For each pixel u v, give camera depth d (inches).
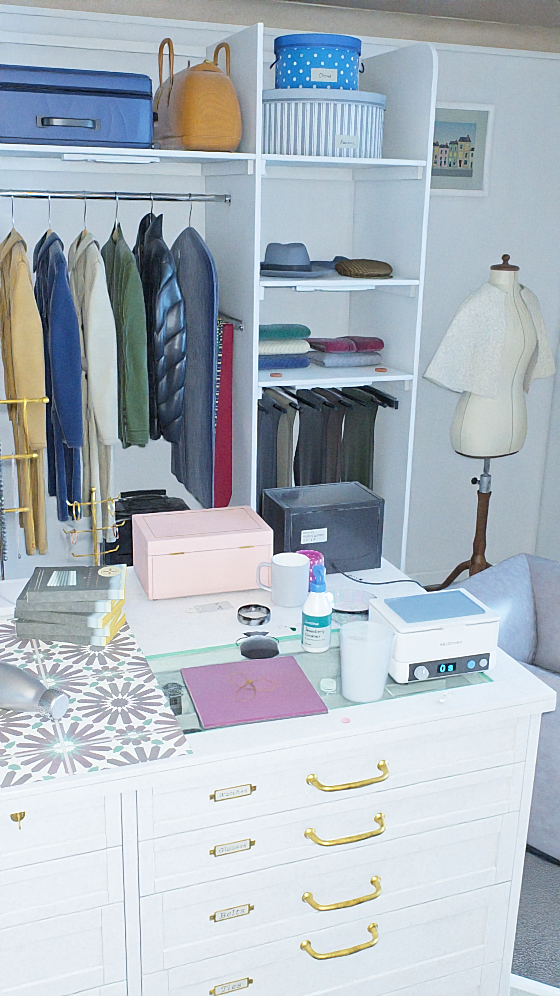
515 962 89.74
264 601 78.84
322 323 155.18
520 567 109.97
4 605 75.10
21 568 149.50
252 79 119.24
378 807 63.84
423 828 65.51
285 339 137.95
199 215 143.16
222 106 118.44
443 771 64.62
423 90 127.98
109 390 124.29
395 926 67.30
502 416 149.39
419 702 63.59
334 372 137.84
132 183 138.45
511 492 178.37
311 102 123.10
